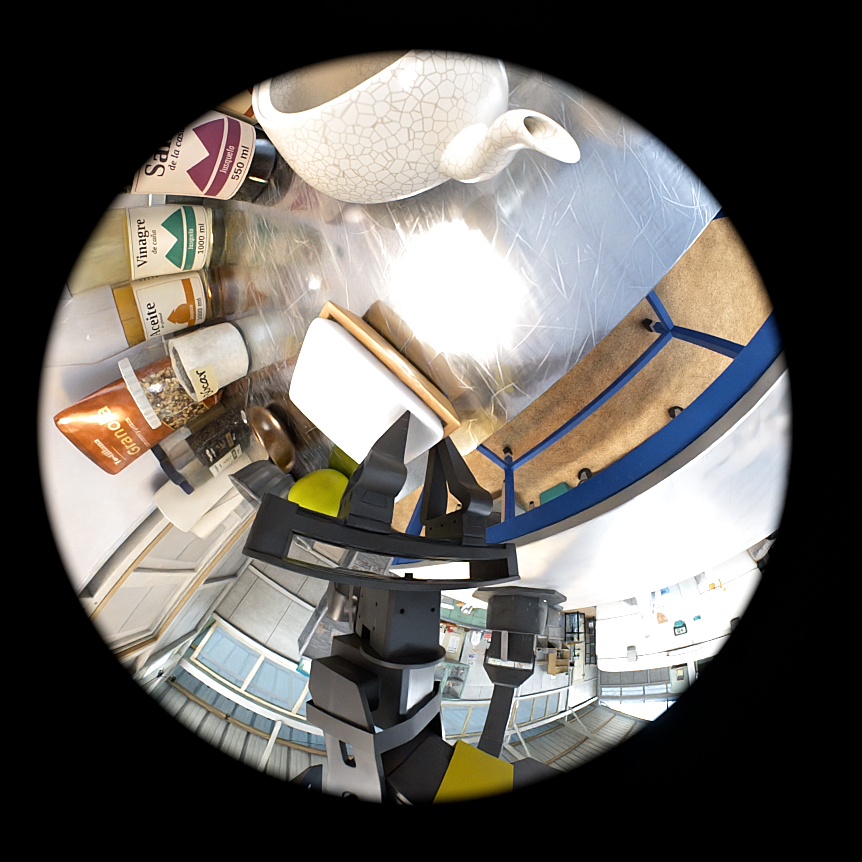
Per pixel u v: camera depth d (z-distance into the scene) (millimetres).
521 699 1478
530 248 79
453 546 87
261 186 77
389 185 54
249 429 345
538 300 95
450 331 126
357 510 74
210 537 724
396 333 140
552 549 173
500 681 174
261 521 53
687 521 85
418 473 222
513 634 243
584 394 827
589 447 963
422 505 137
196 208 66
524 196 61
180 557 488
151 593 286
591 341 94
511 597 283
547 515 187
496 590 290
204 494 325
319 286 133
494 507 1298
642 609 327
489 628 263
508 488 910
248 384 245
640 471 111
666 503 90
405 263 108
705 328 323
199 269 122
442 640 2016
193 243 86
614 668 302
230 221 104
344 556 2318
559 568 196
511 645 226
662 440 100
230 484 404
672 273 316
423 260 103
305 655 1022
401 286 118
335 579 50
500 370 130
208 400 263
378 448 98
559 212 59
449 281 107
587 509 143
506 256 87
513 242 80
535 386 126
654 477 94
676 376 525
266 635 1186
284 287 142
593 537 142
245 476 300
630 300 68
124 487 160
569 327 96
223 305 178
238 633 1009
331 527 66
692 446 70
